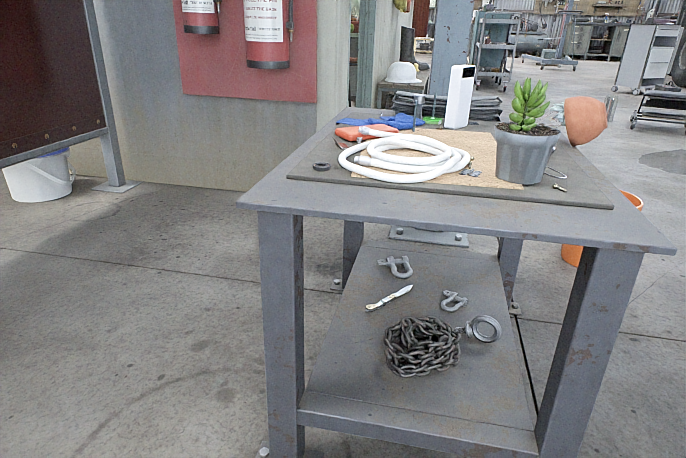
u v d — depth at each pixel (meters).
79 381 1.188
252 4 1.817
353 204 0.698
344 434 1.062
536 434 0.846
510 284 1.481
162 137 2.430
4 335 1.344
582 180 0.813
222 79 2.170
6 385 1.169
